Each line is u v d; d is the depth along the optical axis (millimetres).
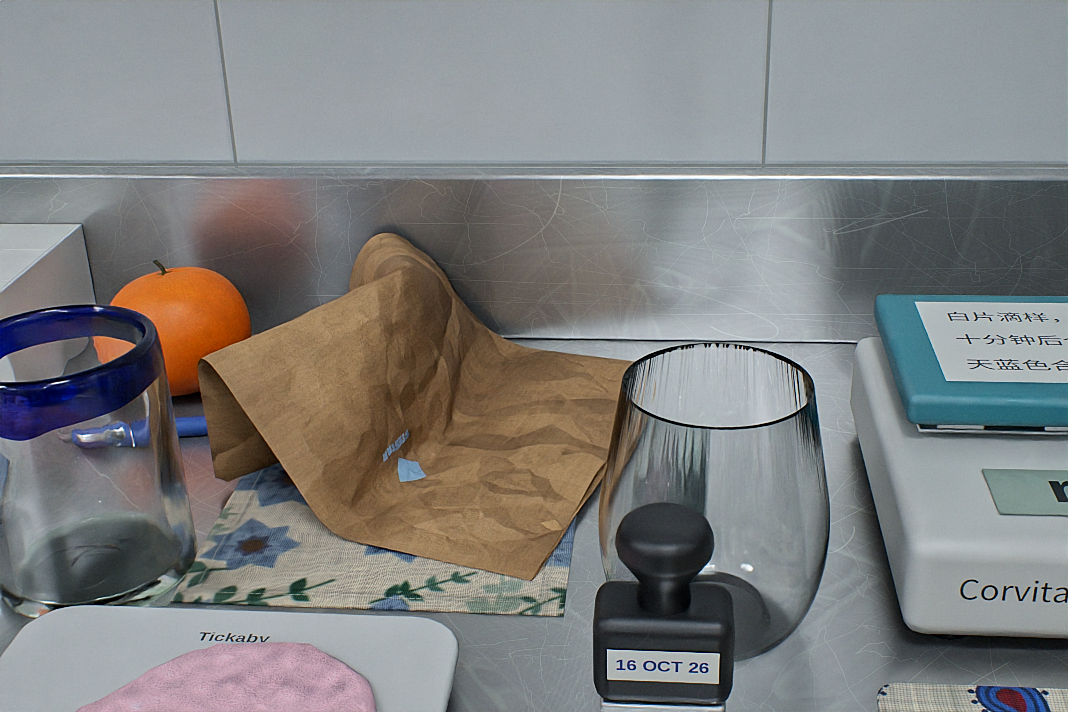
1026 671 503
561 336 783
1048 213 724
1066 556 490
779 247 747
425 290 668
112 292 799
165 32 747
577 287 769
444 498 612
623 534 426
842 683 499
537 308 777
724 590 446
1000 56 709
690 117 739
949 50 710
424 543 585
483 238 762
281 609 552
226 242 778
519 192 748
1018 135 726
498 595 554
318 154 769
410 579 567
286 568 577
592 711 489
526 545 583
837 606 543
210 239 778
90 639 507
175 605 556
